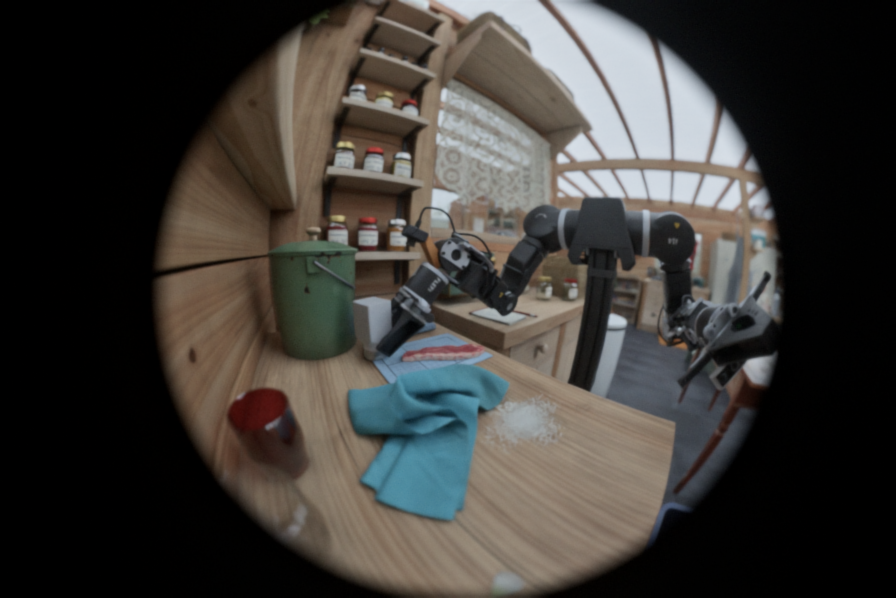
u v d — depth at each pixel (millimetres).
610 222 375
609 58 681
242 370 177
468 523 96
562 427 195
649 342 2537
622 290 3556
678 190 2259
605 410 212
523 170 1119
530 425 202
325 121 445
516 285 530
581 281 985
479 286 428
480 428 201
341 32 327
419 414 184
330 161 533
